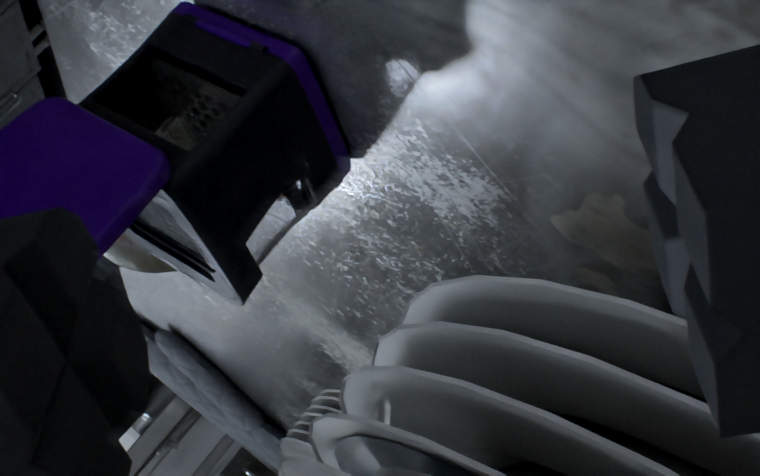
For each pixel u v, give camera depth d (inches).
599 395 8.94
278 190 12.87
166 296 32.04
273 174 12.66
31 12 132.10
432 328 10.36
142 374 2.89
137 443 53.78
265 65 12.20
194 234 11.97
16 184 11.33
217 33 12.70
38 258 2.45
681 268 2.44
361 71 11.96
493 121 10.92
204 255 12.69
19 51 119.79
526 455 9.63
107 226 10.66
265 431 37.08
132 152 11.29
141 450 53.69
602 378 8.55
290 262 20.11
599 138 9.88
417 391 10.18
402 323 13.03
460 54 10.31
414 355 11.57
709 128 2.04
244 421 36.85
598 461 8.30
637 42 8.44
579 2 8.52
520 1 9.02
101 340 2.70
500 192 12.08
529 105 10.22
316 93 12.67
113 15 15.78
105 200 10.89
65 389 2.51
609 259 11.46
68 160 11.41
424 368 11.76
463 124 11.38
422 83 11.26
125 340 2.82
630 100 9.11
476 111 10.98
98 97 12.70
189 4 13.22
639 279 11.55
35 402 2.27
